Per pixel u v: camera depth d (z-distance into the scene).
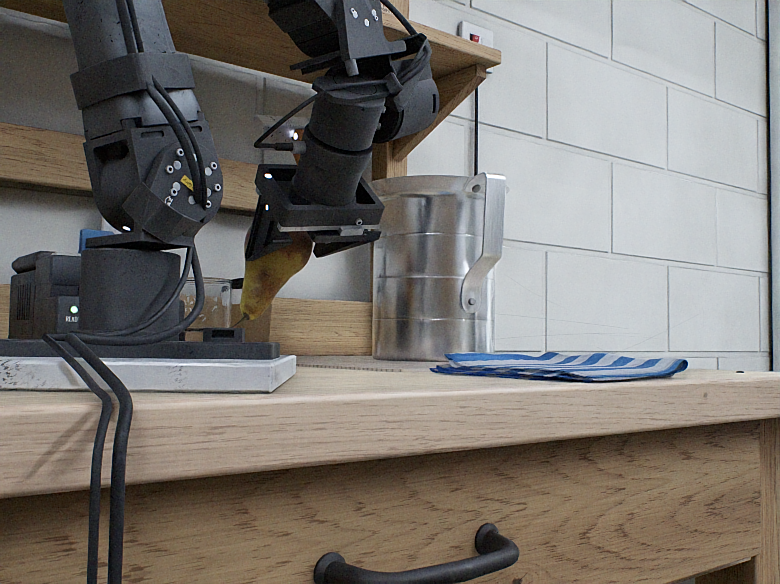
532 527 0.526
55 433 0.319
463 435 0.458
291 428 0.387
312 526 0.420
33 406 0.316
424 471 0.470
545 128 1.659
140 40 0.466
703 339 2.004
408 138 1.273
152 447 0.343
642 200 1.860
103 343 0.406
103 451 0.330
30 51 1.026
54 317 0.650
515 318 1.577
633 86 1.853
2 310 0.956
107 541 0.353
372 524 0.445
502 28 1.583
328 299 1.301
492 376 0.611
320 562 0.420
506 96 1.583
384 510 0.450
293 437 0.387
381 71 0.668
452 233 0.926
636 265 1.837
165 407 0.348
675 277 1.935
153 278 0.479
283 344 1.197
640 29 1.880
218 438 0.363
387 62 0.662
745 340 2.133
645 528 0.604
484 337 0.945
